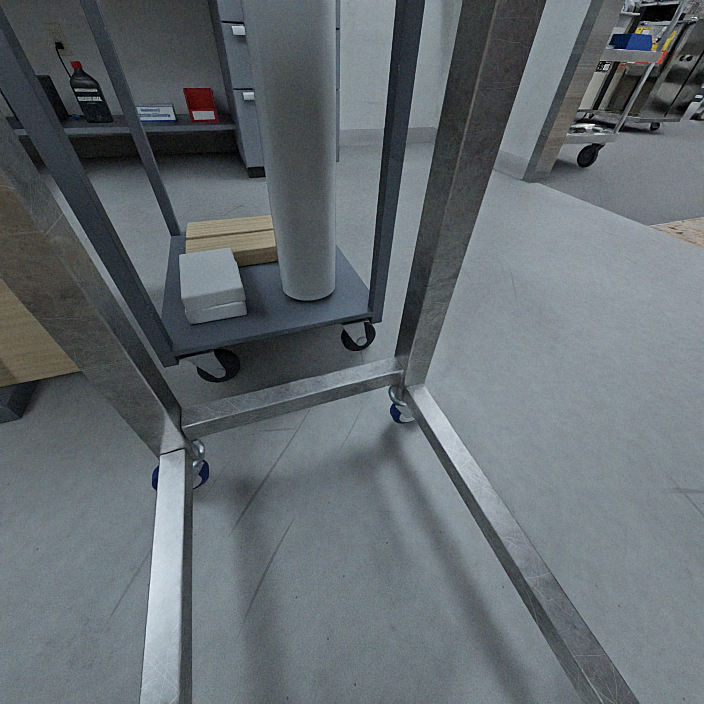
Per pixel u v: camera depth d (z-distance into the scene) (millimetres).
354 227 1210
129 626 362
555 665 349
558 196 1561
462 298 875
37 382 613
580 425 581
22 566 401
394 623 371
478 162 259
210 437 541
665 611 387
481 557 423
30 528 432
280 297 609
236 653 349
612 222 1327
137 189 1454
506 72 220
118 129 1494
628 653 358
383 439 548
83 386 613
